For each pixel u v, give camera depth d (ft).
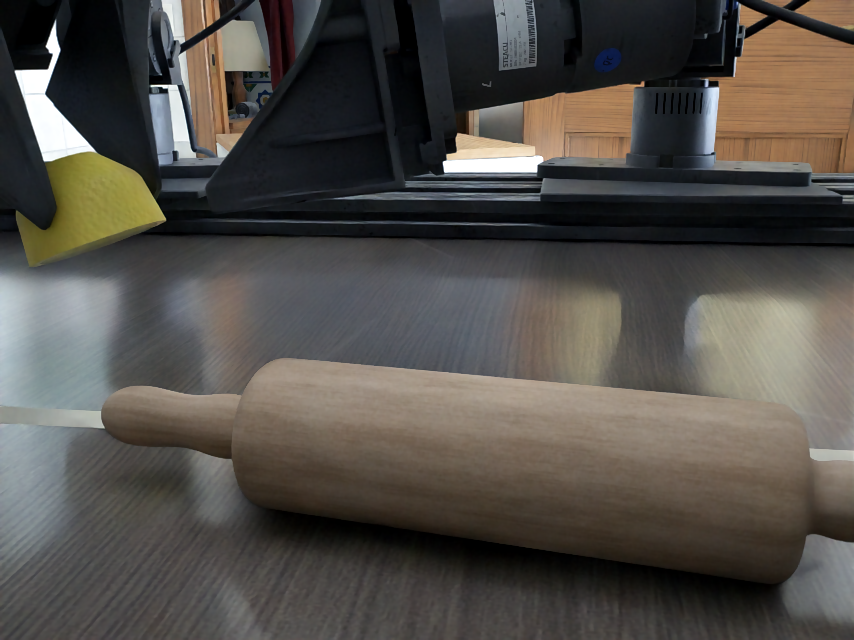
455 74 1.041
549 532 0.615
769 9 1.652
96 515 0.737
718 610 0.594
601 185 1.943
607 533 0.599
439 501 0.631
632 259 1.710
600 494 0.591
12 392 1.032
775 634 0.568
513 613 0.594
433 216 1.957
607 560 0.657
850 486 0.583
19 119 0.965
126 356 1.159
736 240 1.841
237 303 1.423
